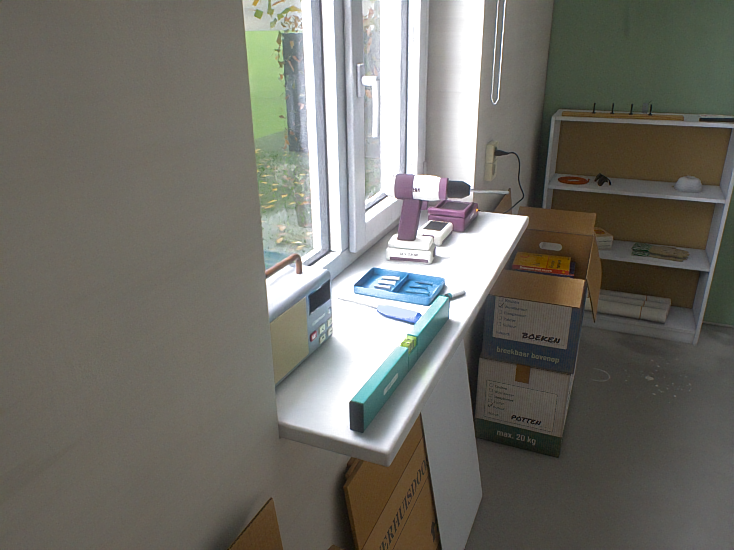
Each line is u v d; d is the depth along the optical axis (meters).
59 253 0.505
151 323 0.621
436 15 1.750
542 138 3.155
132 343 0.600
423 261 1.492
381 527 1.292
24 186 0.466
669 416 2.435
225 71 0.673
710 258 2.842
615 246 3.096
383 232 1.680
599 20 2.858
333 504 1.170
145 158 0.580
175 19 0.590
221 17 0.654
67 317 0.522
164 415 0.661
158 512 0.676
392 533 1.349
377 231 1.575
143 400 0.626
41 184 0.480
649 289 3.213
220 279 0.721
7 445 0.485
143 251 0.595
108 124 0.533
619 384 2.653
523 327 2.076
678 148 2.917
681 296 3.162
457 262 1.505
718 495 2.030
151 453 0.650
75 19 0.487
